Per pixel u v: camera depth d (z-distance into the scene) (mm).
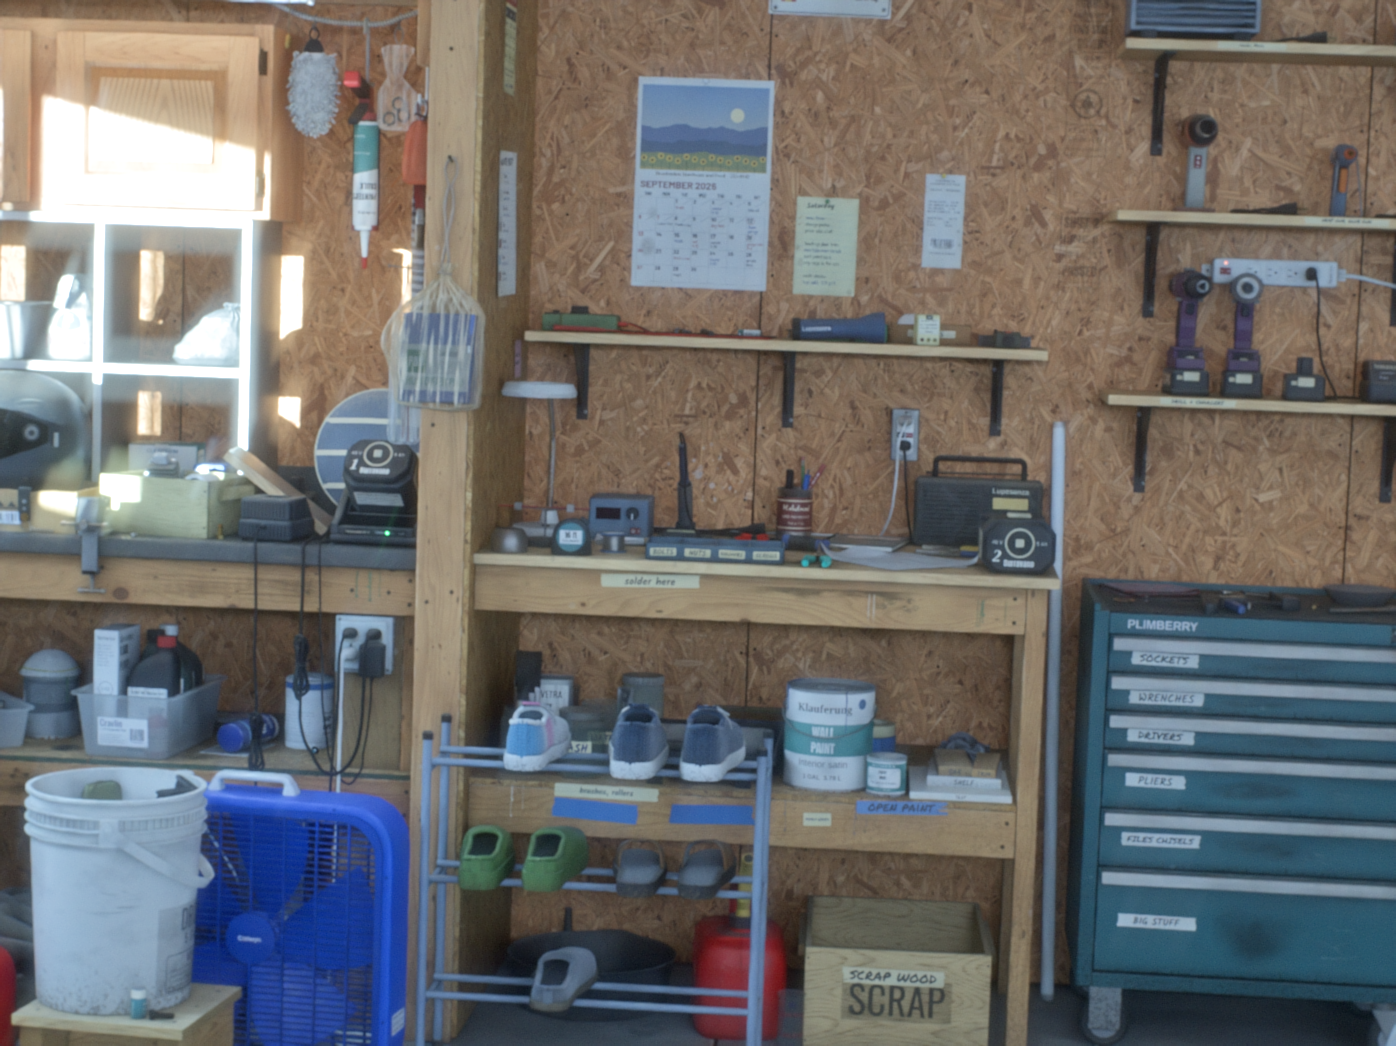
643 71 5645
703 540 5233
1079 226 5601
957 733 5632
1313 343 5584
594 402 5714
